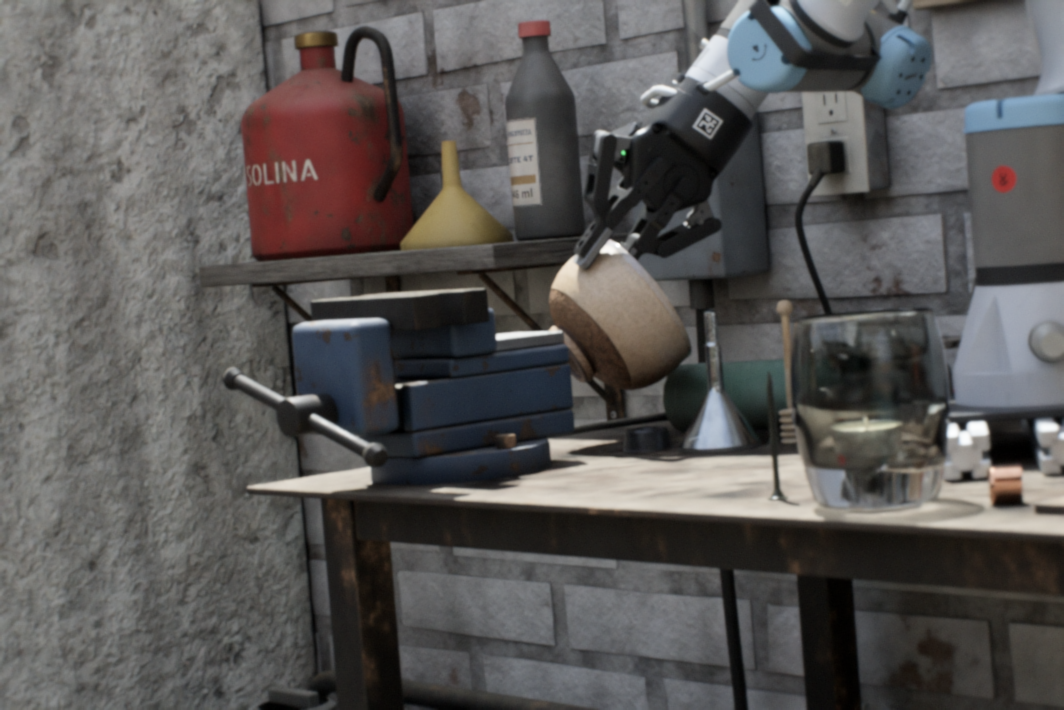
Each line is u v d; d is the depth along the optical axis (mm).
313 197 2470
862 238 2134
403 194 2528
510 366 1712
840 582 2088
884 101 1757
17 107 2593
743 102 1802
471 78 2540
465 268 2229
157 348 2712
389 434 1673
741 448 1724
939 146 2056
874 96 1759
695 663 2359
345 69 2506
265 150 2489
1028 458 1523
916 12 2066
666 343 1811
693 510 1390
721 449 1721
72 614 2632
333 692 2621
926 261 2079
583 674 2489
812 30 1661
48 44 2621
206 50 2763
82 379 2645
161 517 2713
